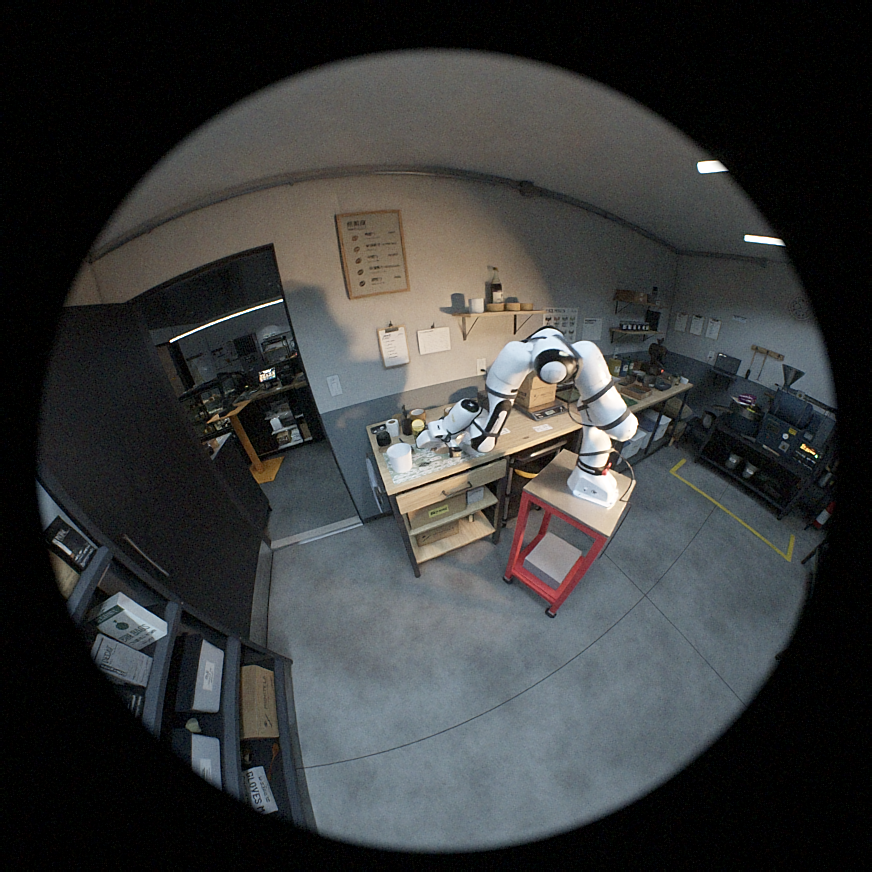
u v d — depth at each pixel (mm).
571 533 1700
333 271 1042
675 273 1922
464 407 841
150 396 799
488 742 724
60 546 225
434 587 1493
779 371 1208
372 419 1571
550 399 1521
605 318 1872
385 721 835
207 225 653
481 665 1058
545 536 1373
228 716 484
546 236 1303
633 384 1812
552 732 709
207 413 2394
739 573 1017
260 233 794
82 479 383
